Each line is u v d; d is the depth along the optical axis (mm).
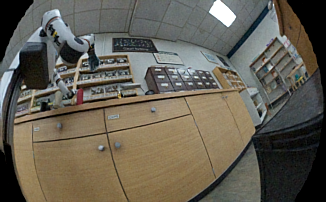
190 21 2103
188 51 2437
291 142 87
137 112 655
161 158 565
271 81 2193
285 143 112
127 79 1218
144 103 703
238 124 993
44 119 373
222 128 856
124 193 399
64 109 459
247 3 1189
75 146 417
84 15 1106
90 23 1355
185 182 529
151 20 1718
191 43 2880
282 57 1356
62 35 178
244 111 1202
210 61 2633
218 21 2135
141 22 1700
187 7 1539
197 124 772
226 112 993
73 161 372
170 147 616
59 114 442
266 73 2195
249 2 1107
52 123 398
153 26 1879
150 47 1893
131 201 384
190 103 849
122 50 1577
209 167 628
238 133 922
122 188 413
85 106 528
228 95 1184
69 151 387
